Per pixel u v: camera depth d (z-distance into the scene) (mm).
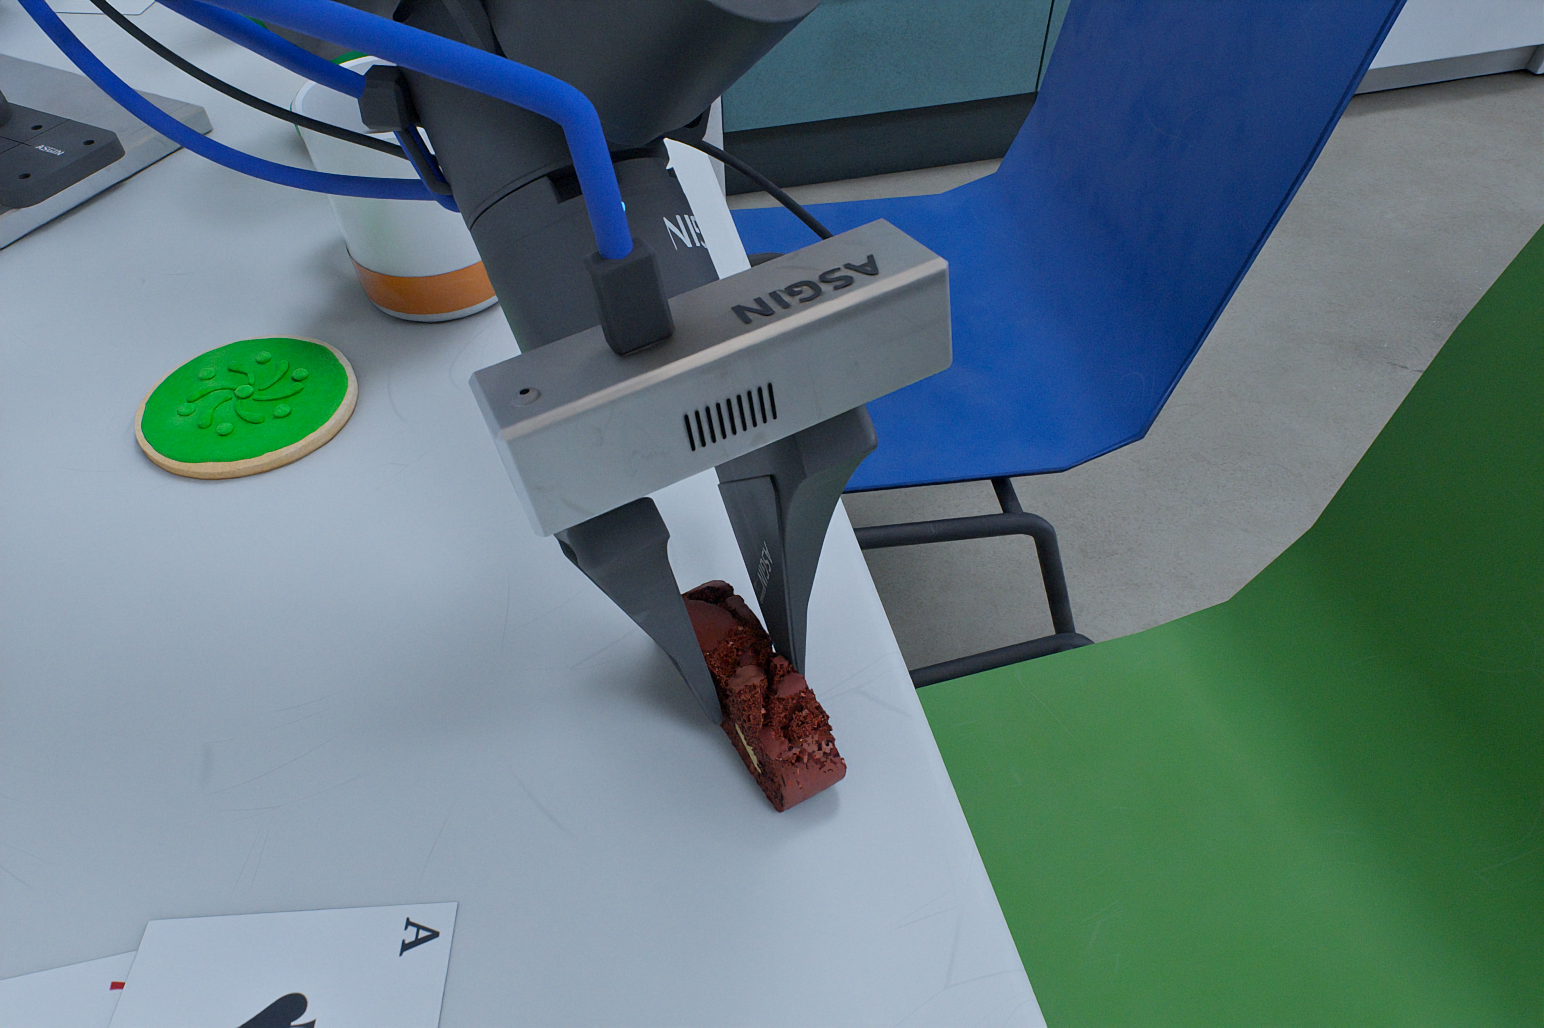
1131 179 841
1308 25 647
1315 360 1610
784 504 263
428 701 347
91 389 463
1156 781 632
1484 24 2019
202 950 291
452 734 338
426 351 477
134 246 542
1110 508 1406
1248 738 640
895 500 1425
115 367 473
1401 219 1873
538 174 244
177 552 395
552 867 307
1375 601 593
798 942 290
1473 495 533
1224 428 1510
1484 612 534
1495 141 2050
